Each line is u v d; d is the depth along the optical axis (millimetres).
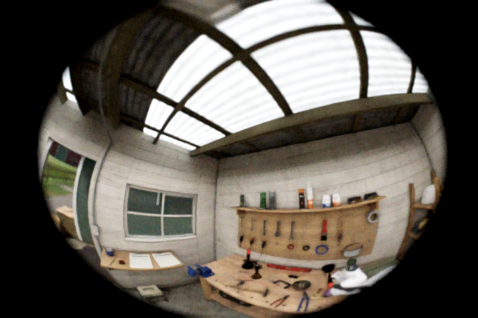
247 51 196
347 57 141
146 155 901
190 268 348
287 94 507
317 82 374
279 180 1026
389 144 379
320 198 699
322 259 333
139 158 827
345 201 546
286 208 819
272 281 253
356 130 635
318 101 508
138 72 265
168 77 375
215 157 1787
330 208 510
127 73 229
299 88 450
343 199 565
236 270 464
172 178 1083
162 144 1092
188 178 1255
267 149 1353
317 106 543
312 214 658
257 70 350
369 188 442
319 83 376
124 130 711
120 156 650
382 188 349
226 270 455
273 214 867
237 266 539
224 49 236
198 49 234
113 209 415
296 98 530
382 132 445
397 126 296
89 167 646
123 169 652
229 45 216
